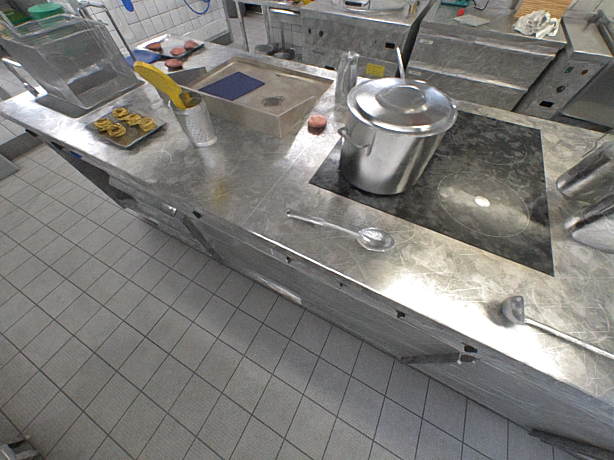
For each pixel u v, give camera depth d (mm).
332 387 1188
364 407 1142
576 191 674
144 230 1730
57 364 1243
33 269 1552
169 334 1327
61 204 1871
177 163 778
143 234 1710
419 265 569
